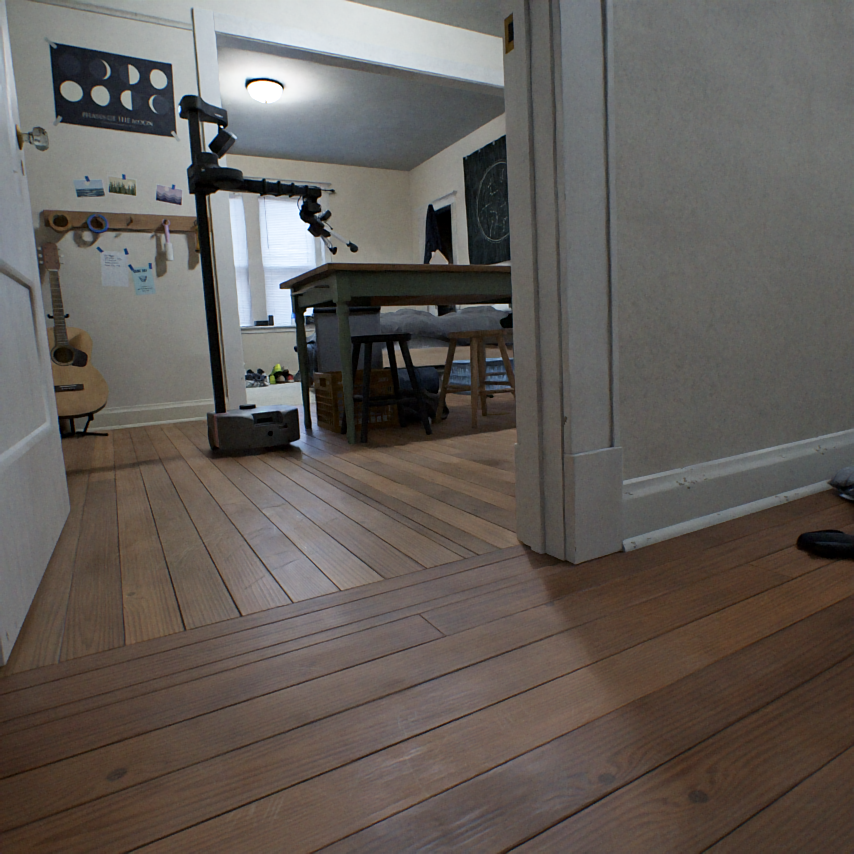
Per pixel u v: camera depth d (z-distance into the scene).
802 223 1.344
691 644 0.763
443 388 2.946
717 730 0.597
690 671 0.703
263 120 5.887
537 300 1.055
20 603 0.896
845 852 0.449
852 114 1.407
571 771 0.551
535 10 0.981
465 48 4.375
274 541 1.269
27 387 1.224
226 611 0.936
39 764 0.596
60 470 1.471
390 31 4.080
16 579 0.890
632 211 1.082
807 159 1.333
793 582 0.928
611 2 0.984
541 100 0.993
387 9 4.041
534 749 0.585
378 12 4.027
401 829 0.495
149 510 1.575
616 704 0.648
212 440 2.480
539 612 0.878
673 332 1.163
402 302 2.977
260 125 6.014
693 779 0.533
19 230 1.272
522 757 0.574
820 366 1.430
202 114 2.333
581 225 1.001
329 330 3.290
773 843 0.461
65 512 1.471
